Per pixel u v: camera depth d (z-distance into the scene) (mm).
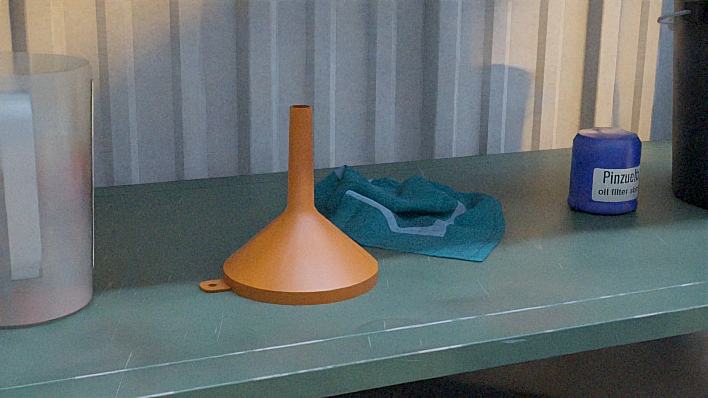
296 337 772
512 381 1111
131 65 1213
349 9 1305
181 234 1023
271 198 1161
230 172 1298
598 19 1438
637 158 1101
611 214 1108
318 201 1123
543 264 946
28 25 1139
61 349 745
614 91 1499
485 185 1231
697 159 1130
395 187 1141
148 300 844
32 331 777
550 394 1081
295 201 873
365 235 1007
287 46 1285
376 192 1065
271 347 754
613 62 1460
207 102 1263
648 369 1145
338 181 1141
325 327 792
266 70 1261
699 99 1110
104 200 1144
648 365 1156
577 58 1459
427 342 767
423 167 1321
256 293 843
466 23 1375
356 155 1362
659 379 1120
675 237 1034
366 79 1339
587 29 1451
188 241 1001
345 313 821
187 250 974
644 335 832
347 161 1359
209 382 695
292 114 857
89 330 780
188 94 1244
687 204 1158
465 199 1115
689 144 1139
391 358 742
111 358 731
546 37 1422
